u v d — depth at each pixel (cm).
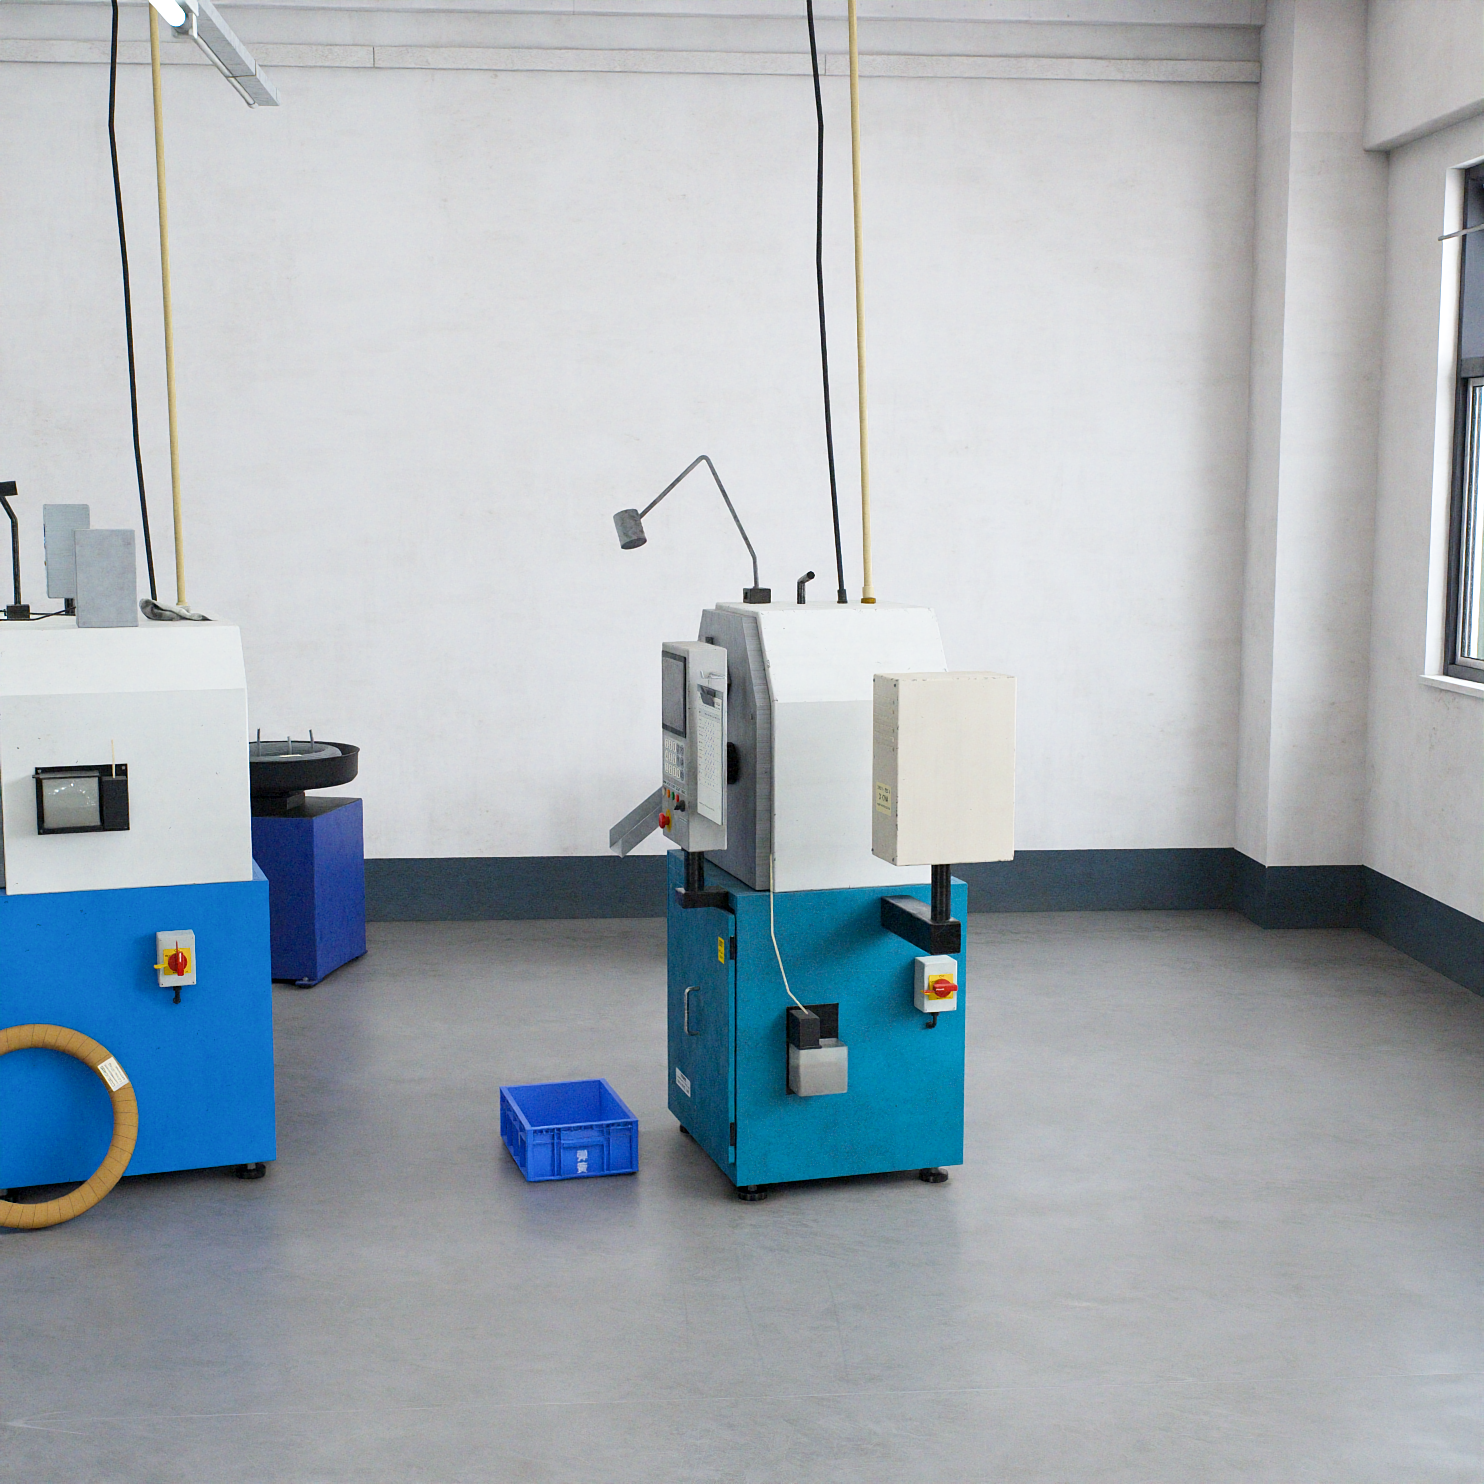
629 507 858.5
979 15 837.9
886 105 846.3
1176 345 868.1
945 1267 487.0
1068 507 873.1
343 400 843.9
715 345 853.0
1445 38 743.0
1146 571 879.1
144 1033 532.5
